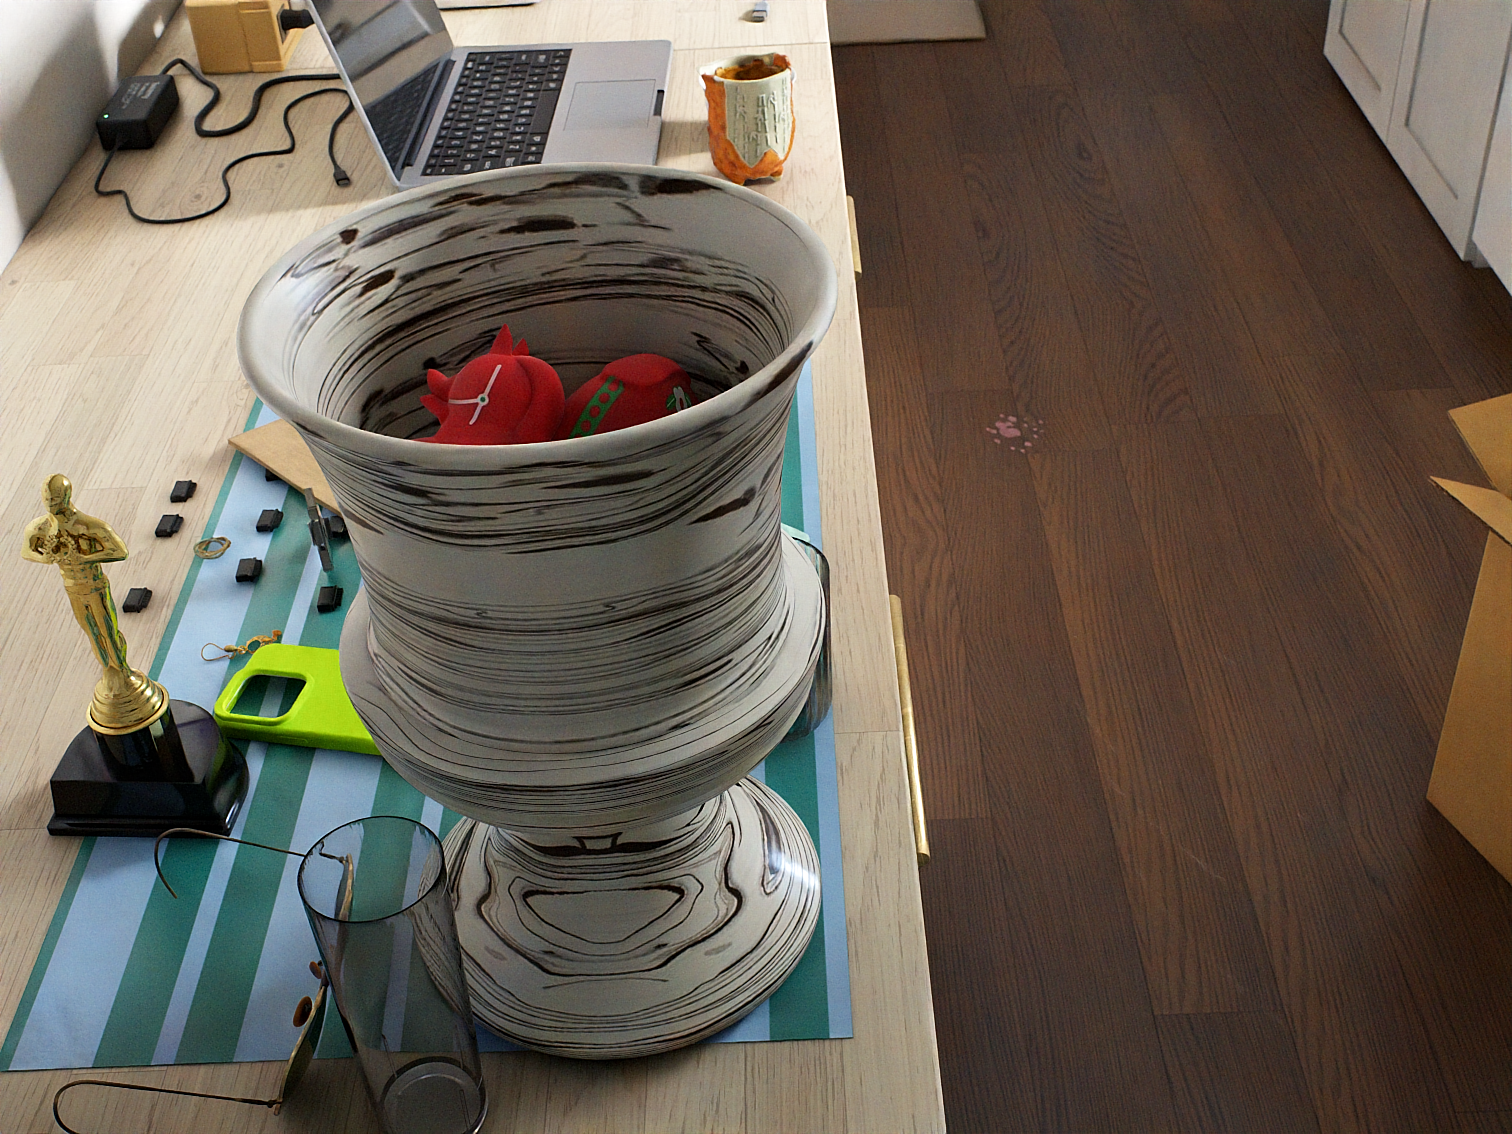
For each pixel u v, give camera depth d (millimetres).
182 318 1435
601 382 757
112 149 1660
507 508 650
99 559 892
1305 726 2111
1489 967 1822
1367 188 3182
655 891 844
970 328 2866
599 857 831
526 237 804
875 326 2885
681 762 733
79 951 917
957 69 3684
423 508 660
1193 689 2171
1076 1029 1786
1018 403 2687
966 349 2816
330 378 749
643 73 1751
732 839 878
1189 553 2381
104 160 1681
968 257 3051
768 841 903
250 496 1232
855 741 1013
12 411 1335
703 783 752
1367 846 1959
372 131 1550
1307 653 2213
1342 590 2305
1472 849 1948
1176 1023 1786
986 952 1868
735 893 868
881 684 1050
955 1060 1764
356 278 769
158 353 1393
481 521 658
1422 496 2456
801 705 794
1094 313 2884
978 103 3546
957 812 2028
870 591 1119
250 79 1819
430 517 664
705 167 1608
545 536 664
